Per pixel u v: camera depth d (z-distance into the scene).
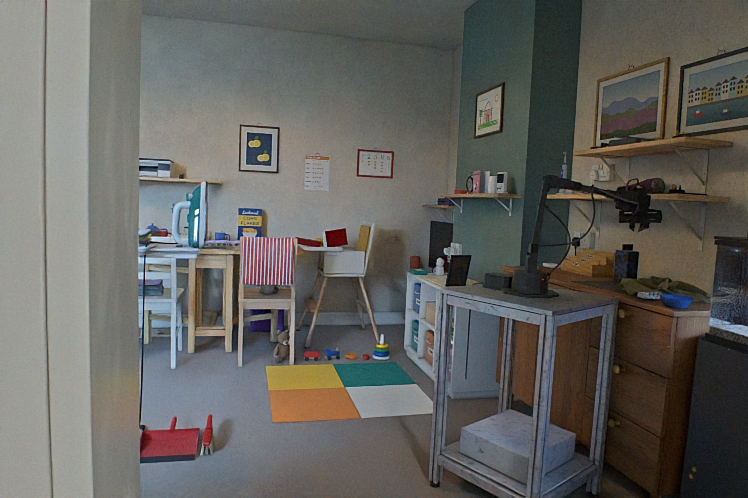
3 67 0.336
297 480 2.048
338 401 2.882
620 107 2.577
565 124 2.940
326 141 4.526
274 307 3.485
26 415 0.359
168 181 4.112
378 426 2.589
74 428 0.368
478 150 3.503
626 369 1.913
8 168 0.342
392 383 3.212
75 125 0.350
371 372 3.406
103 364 0.404
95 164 0.372
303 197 4.523
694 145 1.991
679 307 1.741
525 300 1.803
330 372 3.370
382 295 4.783
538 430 1.671
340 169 4.579
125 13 0.446
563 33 2.884
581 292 2.035
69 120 0.349
